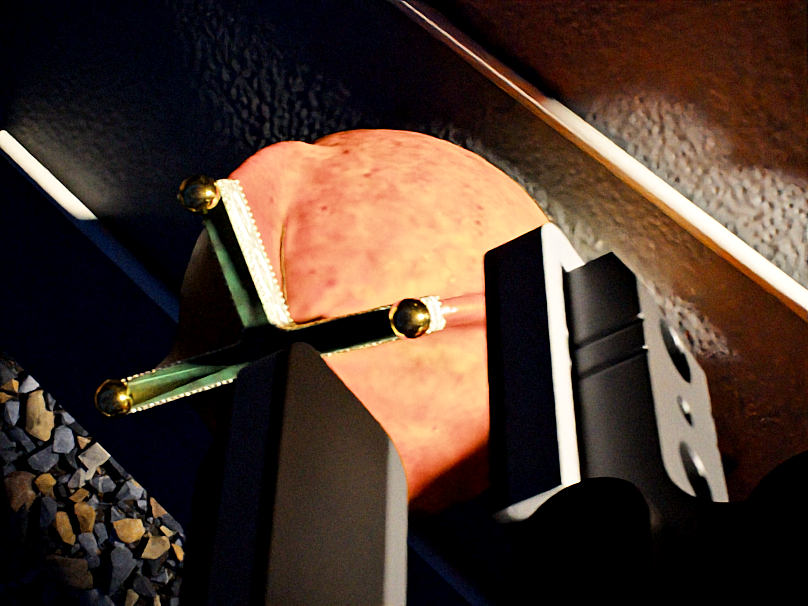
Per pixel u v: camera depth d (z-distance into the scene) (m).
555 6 0.418
